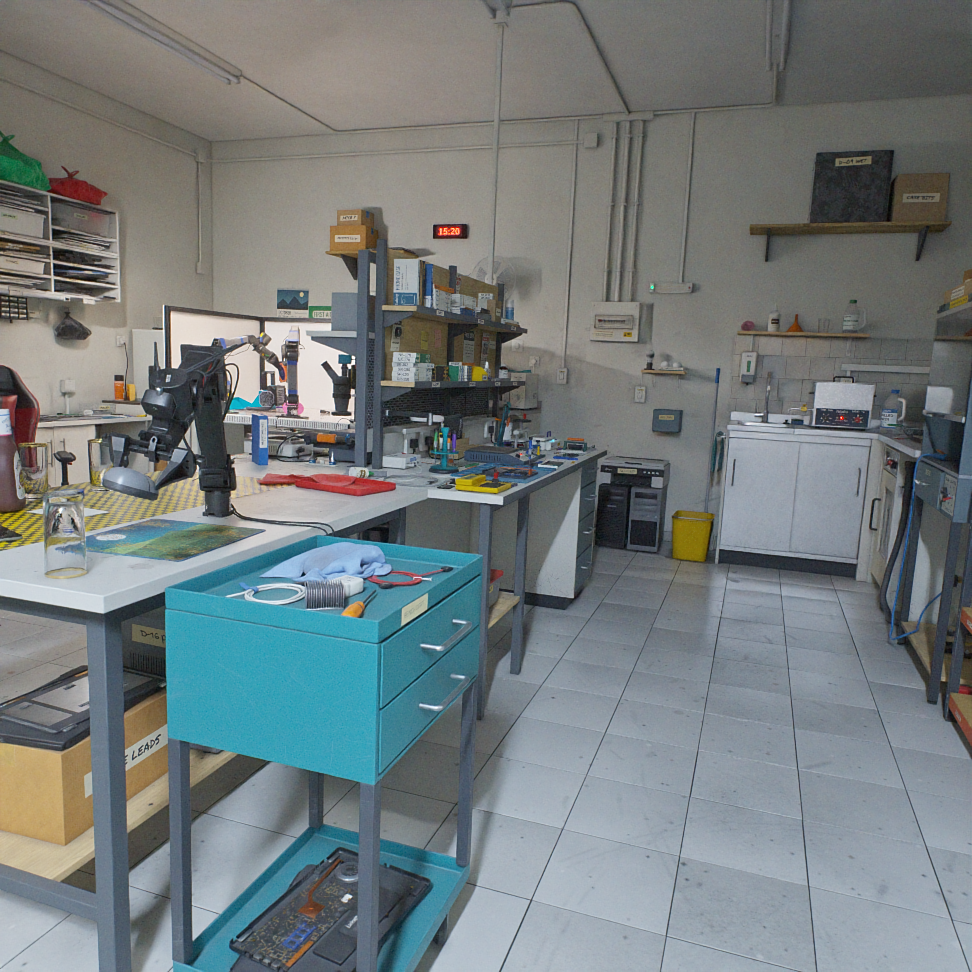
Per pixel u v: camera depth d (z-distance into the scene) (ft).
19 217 14.765
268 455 10.885
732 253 17.400
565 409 19.089
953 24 12.642
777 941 5.488
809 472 15.827
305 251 20.848
